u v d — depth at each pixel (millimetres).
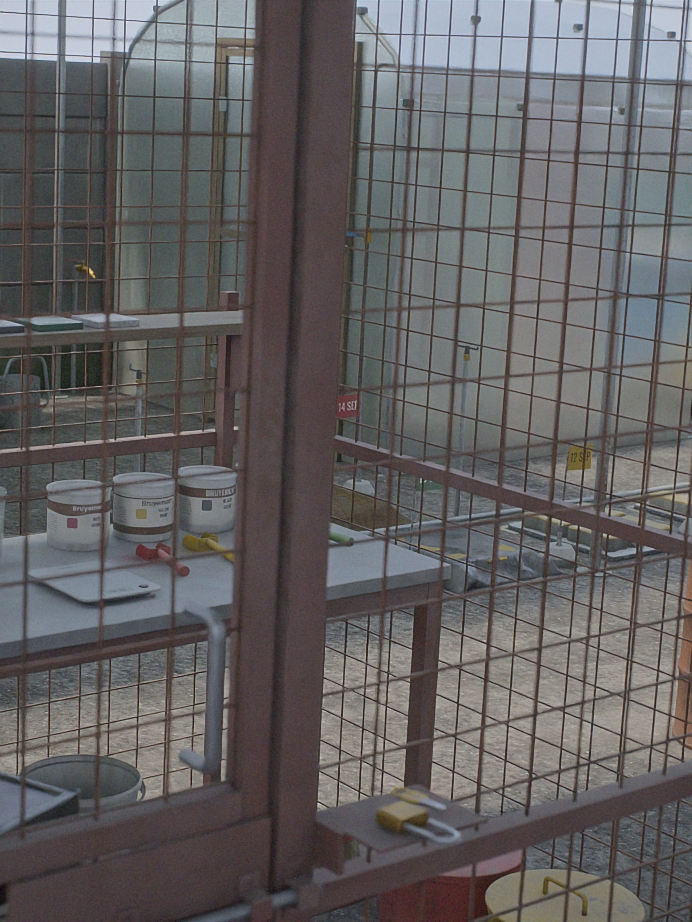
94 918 1629
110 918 1640
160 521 3729
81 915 1619
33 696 5314
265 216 1606
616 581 6861
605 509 7666
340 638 6003
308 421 1672
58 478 8092
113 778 3673
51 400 9930
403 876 1878
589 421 9258
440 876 3378
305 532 1695
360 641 5982
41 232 9938
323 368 1670
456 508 7543
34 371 10082
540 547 7308
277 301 1632
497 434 8863
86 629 3150
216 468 3906
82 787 3689
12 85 9655
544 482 8501
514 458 8972
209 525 3818
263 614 1693
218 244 9297
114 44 1493
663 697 5579
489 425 8819
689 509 2072
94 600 3257
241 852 1723
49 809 1894
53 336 3507
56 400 9937
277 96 1589
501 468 1870
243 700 1703
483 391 8750
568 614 6403
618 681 5709
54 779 3668
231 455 4033
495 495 3628
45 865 1593
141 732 5071
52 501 3628
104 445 1563
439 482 3755
